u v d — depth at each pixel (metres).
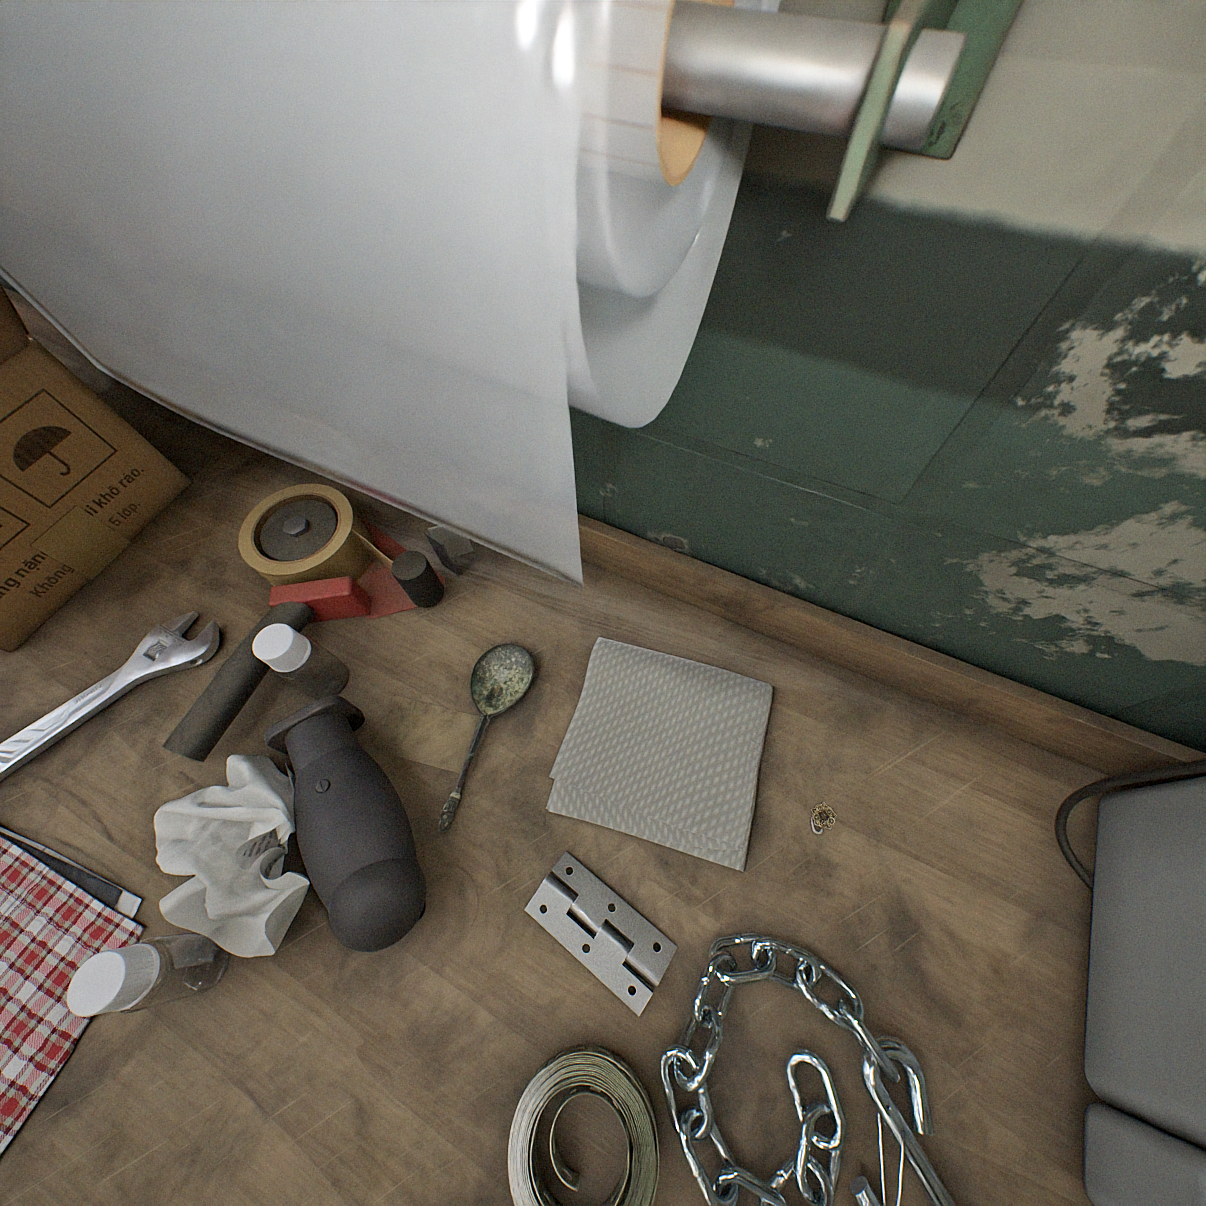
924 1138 0.332
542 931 0.387
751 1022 0.359
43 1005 0.373
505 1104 0.345
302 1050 0.361
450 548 0.520
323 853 0.358
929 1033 0.355
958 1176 0.325
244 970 0.383
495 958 0.380
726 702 0.432
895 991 0.365
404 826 0.382
